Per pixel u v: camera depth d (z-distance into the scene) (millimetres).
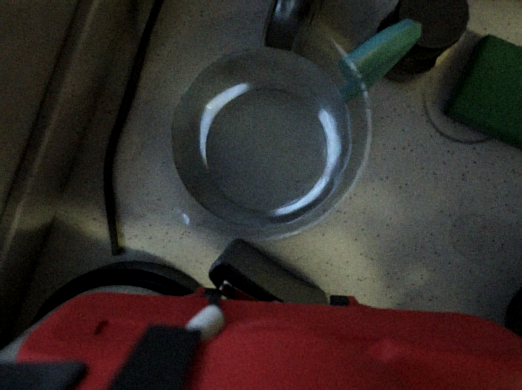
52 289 338
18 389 85
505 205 310
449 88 311
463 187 312
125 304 180
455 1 242
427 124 312
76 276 336
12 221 287
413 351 122
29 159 284
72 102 297
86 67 297
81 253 335
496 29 307
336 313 179
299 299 254
